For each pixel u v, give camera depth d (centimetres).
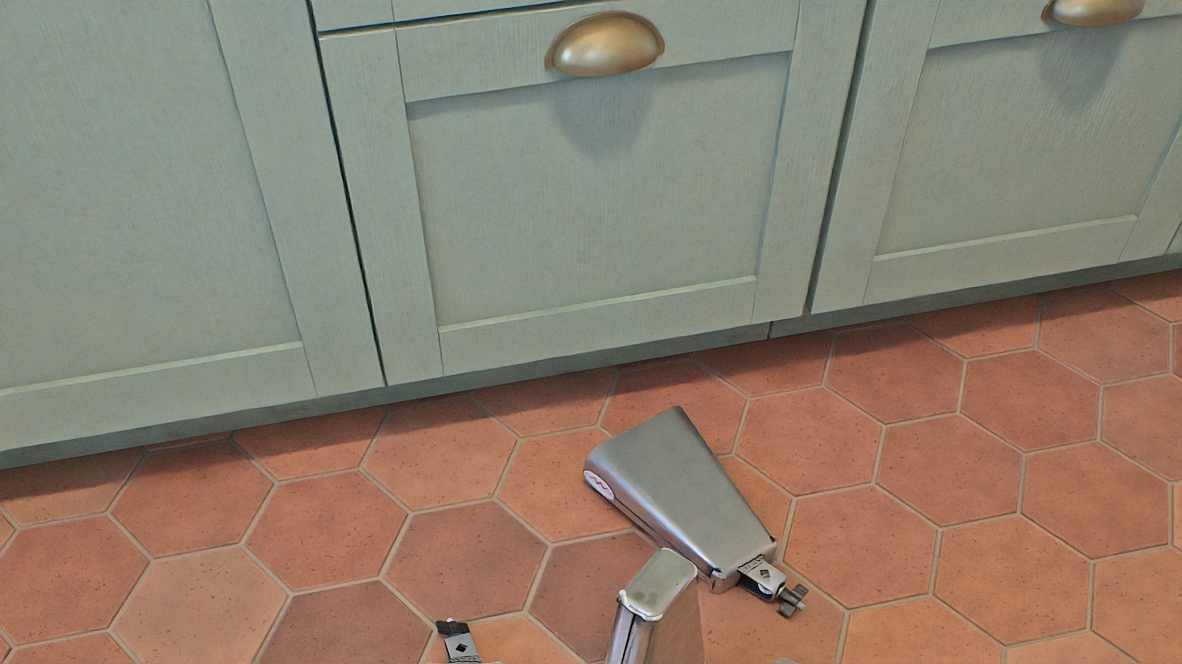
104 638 112.0
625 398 130.7
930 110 106.2
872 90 102.1
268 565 117.1
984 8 98.1
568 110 97.3
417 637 112.2
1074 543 119.1
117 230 96.3
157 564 117.1
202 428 126.4
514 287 111.4
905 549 118.5
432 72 90.9
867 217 114.0
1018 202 118.2
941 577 116.5
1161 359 134.6
